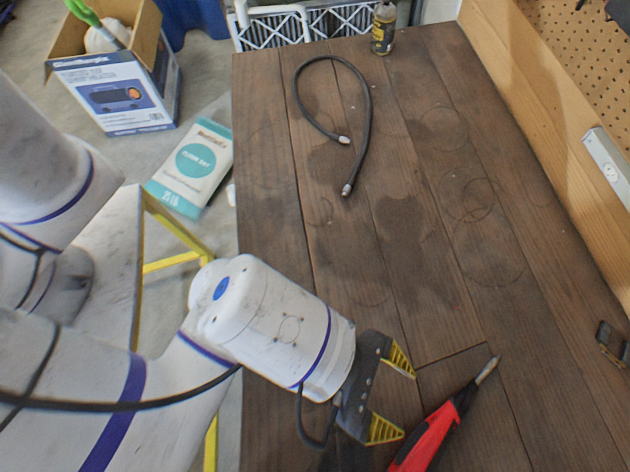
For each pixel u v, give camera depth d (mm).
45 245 595
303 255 682
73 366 324
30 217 547
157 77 1702
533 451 496
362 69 1055
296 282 643
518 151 882
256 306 367
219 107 1979
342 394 420
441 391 533
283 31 1486
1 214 536
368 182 810
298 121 917
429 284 653
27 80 1973
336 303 620
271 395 519
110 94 1563
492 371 553
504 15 951
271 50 1084
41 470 296
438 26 1203
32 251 549
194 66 2174
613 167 593
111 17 1738
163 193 1552
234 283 383
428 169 841
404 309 618
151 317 1236
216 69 2172
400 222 745
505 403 527
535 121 863
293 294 410
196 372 396
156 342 1186
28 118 460
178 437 367
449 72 1064
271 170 814
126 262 755
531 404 527
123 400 342
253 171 808
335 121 924
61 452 304
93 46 1525
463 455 488
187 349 410
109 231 798
